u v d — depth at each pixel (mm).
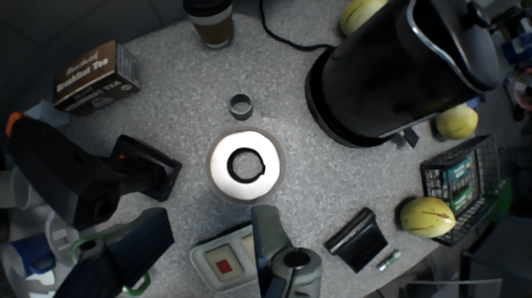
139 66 272
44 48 157
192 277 269
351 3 242
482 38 85
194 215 274
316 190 294
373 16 147
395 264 305
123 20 221
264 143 220
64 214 78
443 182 322
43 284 214
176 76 279
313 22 305
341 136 279
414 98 142
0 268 494
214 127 282
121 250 59
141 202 266
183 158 276
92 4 156
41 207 236
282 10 301
